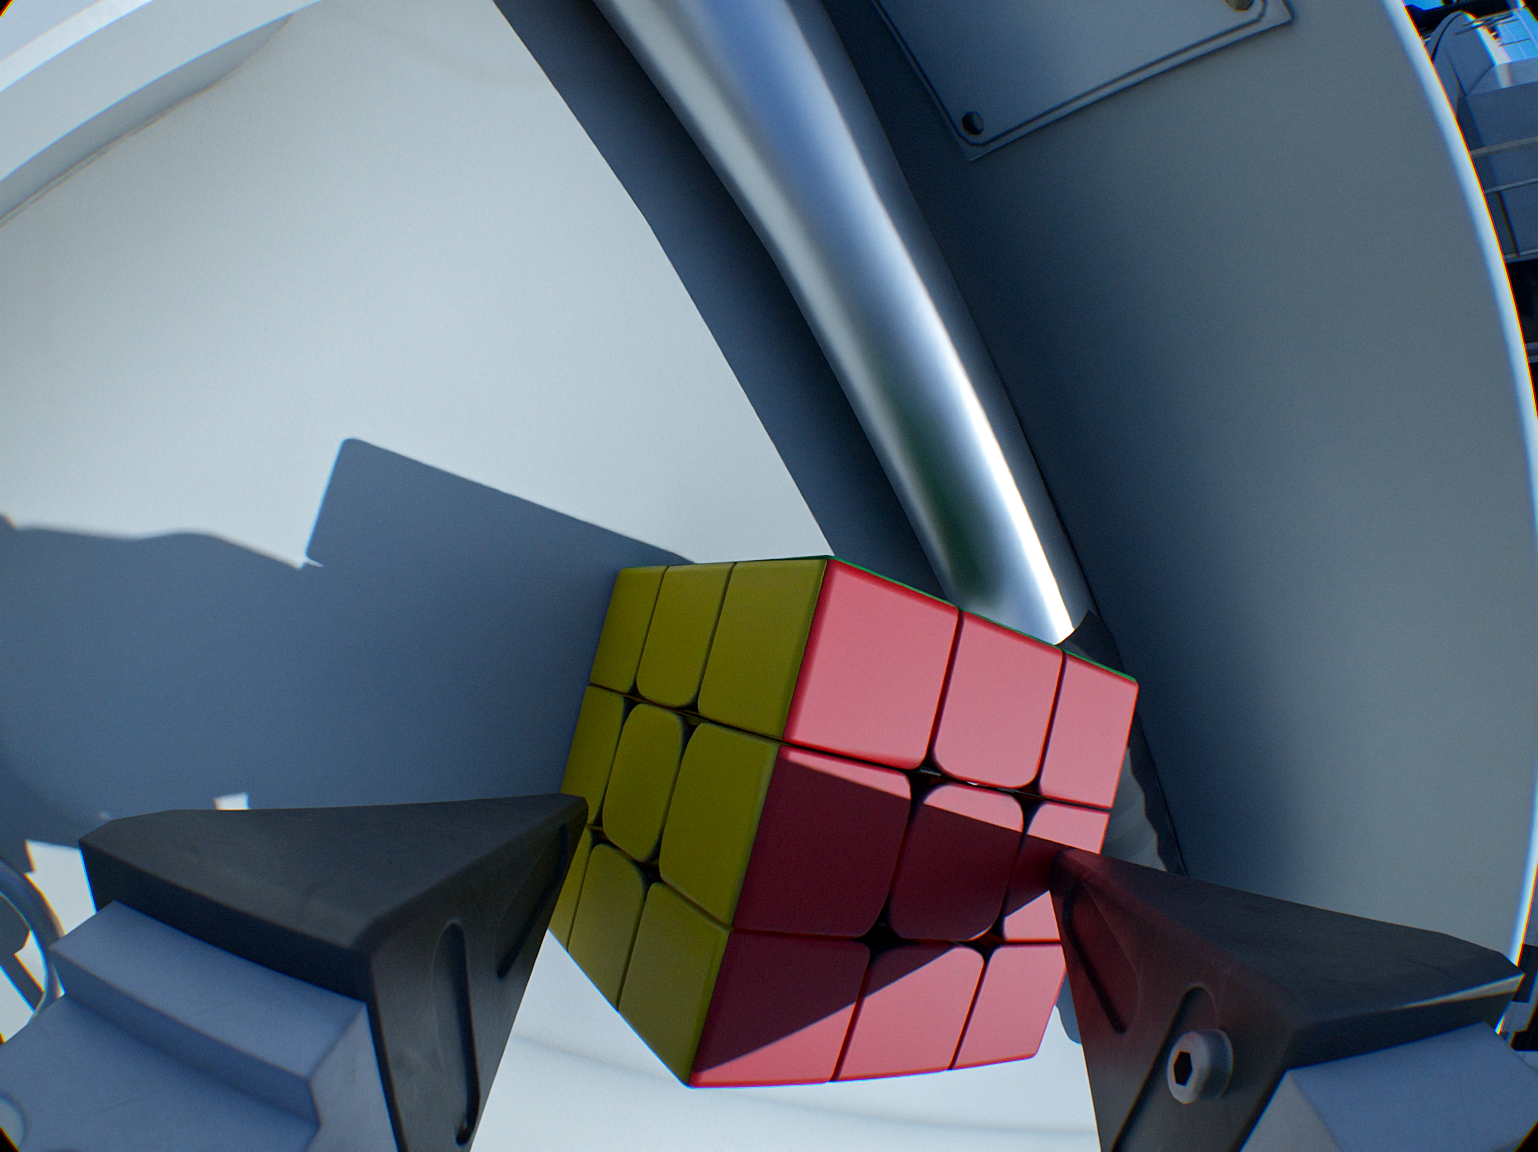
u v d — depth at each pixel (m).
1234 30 0.086
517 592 0.120
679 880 0.084
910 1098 0.158
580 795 0.113
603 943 0.094
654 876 0.093
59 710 0.083
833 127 0.113
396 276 0.110
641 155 0.130
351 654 0.107
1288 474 0.126
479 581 0.117
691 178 0.135
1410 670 0.122
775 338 0.143
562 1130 0.118
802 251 0.123
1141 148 0.113
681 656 0.099
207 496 0.096
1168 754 0.191
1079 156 0.123
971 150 0.136
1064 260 0.139
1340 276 0.099
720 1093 0.134
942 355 0.125
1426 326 0.091
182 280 0.093
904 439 0.131
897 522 0.156
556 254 0.123
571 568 0.124
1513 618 0.099
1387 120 0.078
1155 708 0.186
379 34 0.105
